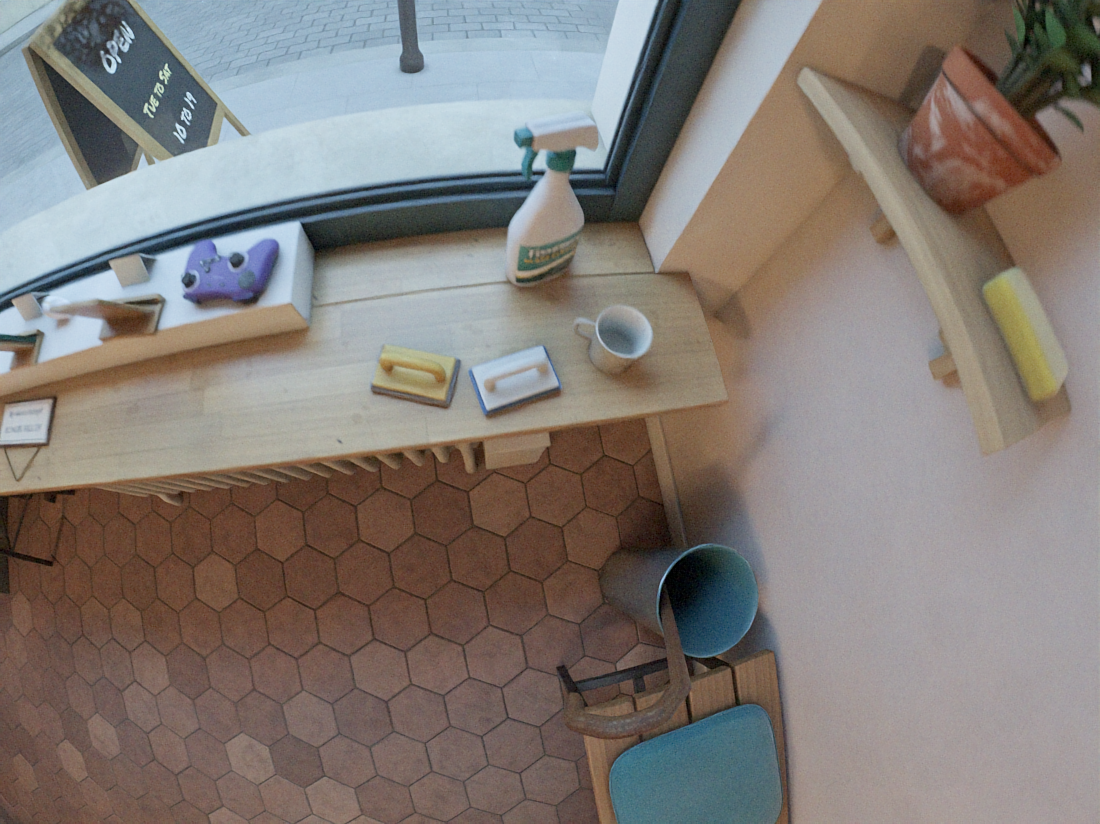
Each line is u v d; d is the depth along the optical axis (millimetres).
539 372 563
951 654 340
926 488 402
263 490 1074
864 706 471
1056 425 236
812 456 613
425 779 895
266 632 959
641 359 607
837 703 531
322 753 876
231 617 953
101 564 908
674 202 561
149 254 492
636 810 540
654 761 573
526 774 933
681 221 554
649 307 635
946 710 327
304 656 957
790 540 678
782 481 694
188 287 448
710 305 807
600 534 1162
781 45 289
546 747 965
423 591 1059
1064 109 130
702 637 752
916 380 408
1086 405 203
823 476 591
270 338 549
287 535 1049
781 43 288
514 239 522
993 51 198
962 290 221
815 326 574
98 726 731
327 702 929
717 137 429
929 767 325
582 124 380
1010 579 278
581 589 1111
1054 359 186
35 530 874
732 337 799
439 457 935
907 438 429
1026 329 193
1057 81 124
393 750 911
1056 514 233
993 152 179
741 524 835
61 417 459
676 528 1132
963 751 283
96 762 680
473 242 632
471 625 1048
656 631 739
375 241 614
